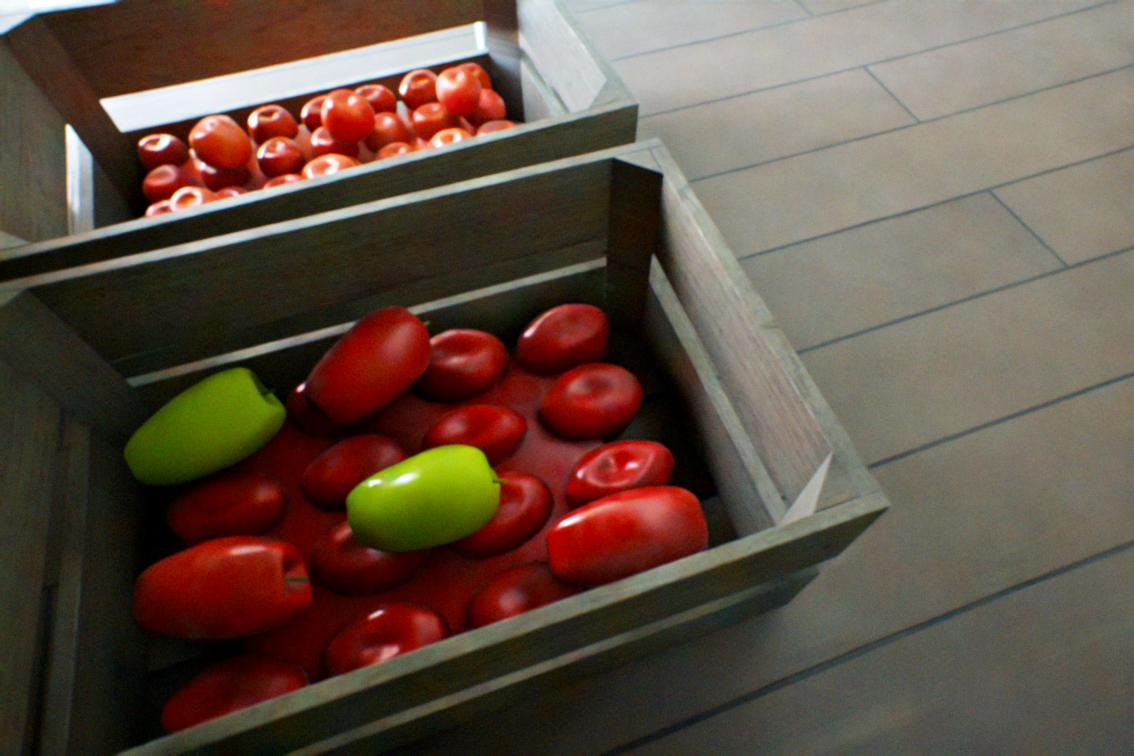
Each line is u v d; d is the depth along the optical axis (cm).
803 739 44.9
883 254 68.6
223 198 59.9
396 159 46.6
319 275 46.8
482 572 45.6
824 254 68.7
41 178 52.5
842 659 47.6
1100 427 57.7
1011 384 60.1
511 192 46.3
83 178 61.9
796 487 39.5
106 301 42.9
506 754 44.5
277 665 40.6
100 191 62.8
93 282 41.4
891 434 57.4
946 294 65.7
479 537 44.8
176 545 51.5
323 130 64.2
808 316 64.3
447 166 48.0
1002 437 57.2
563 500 48.4
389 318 47.1
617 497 40.2
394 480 40.6
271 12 62.1
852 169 75.7
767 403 40.1
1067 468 55.6
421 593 44.9
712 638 48.4
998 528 52.8
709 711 45.9
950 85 83.9
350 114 60.1
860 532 35.5
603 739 45.0
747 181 74.7
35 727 45.7
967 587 50.3
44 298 41.3
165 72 62.8
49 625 49.2
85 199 60.5
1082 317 64.1
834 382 60.3
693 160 76.6
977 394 59.5
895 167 75.8
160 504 53.3
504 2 67.4
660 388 59.0
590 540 38.7
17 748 34.0
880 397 59.4
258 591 36.9
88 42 59.0
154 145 64.1
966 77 84.8
